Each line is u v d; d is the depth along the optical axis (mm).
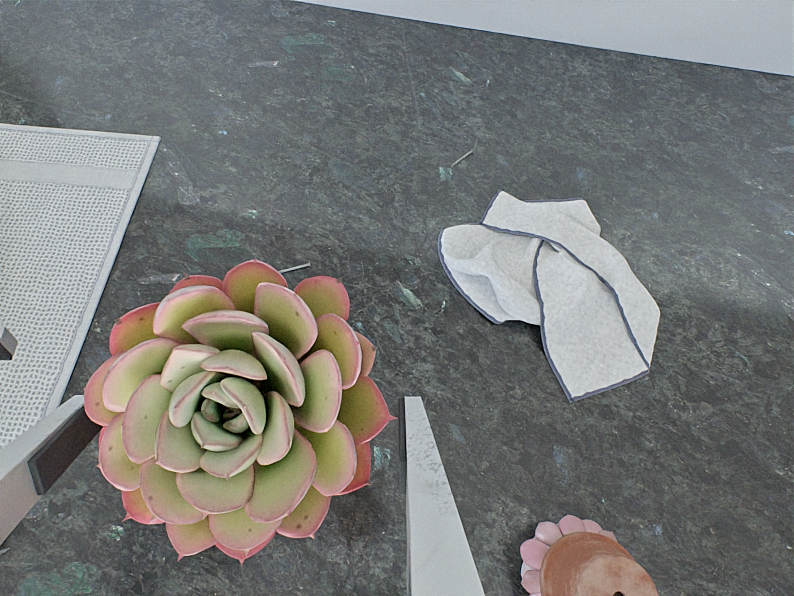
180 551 155
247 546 157
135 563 449
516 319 548
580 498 477
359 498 474
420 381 525
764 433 507
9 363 524
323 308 185
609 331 550
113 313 553
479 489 479
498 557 455
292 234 602
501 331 551
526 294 531
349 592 441
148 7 776
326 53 739
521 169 650
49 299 556
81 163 639
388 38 755
